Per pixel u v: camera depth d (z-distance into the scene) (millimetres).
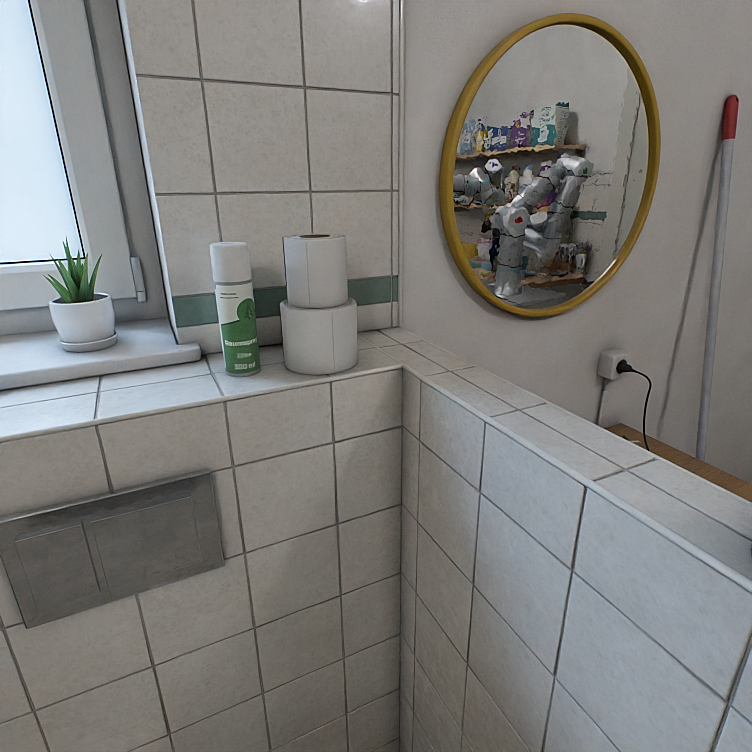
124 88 825
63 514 599
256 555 756
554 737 570
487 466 603
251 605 785
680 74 1092
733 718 367
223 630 773
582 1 928
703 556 366
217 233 768
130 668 721
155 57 664
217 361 788
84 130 802
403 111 833
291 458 730
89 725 721
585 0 930
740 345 1556
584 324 1209
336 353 721
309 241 670
